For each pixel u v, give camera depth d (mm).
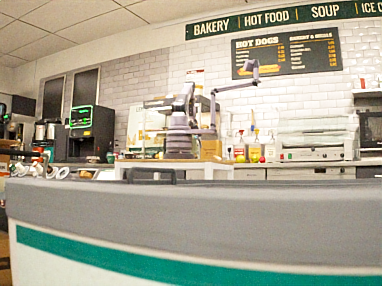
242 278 260
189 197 286
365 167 1999
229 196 271
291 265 243
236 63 3232
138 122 3713
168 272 293
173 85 3571
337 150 2213
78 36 4069
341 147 2201
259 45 3134
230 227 266
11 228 420
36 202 386
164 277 294
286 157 2388
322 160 2263
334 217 229
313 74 2883
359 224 219
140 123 3697
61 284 360
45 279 375
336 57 2771
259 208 257
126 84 3882
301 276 238
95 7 3308
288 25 3038
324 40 2833
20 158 3948
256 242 255
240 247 261
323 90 2829
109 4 3263
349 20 2752
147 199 306
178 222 289
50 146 3830
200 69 3431
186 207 287
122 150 3802
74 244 352
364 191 225
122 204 319
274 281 247
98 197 335
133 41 3919
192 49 3504
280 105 3009
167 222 294
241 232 262
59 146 3725
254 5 3195
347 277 221
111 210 325
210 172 1738
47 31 3830
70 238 356
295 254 239
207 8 3396
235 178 2427
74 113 3614
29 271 393
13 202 412
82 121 3537
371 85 2474
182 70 3536
